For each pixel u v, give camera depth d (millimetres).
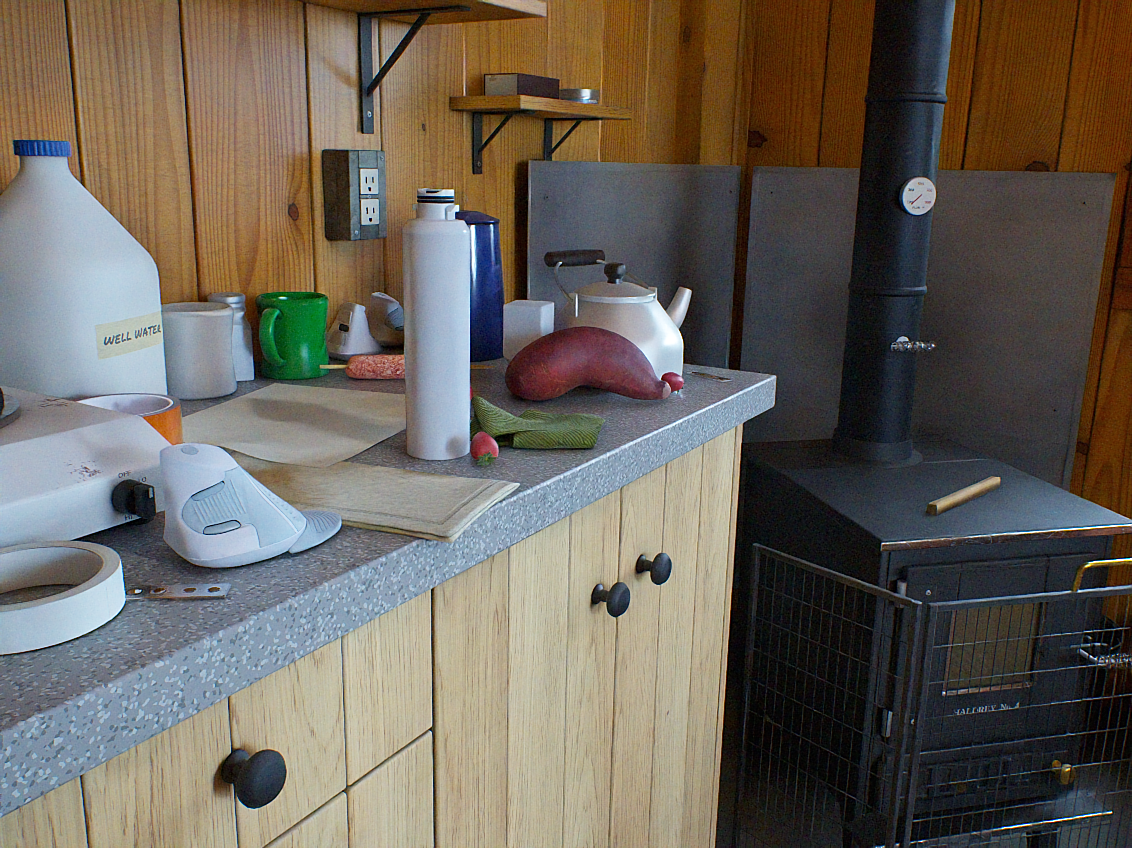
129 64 1053
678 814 1274
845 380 1822
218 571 613
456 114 1520
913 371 1788
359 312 1243
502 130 1624
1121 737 2112
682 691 1224
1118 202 2040
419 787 780
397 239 1447
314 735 669
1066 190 2051
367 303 1413
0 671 489
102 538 662
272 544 622
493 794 877
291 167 1260
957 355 2225
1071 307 2088
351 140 1342
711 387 1155
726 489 1253
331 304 1354
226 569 616
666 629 1154
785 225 2371
